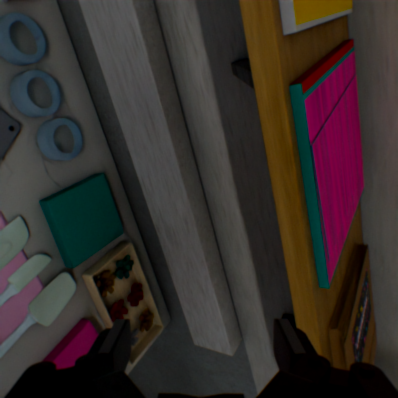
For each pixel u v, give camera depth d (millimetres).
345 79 360
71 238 619
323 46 324
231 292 738
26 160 573
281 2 233
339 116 335
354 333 389
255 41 238
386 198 483
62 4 615
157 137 573
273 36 231
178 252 682
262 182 573
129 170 725
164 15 526
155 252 809
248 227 633
